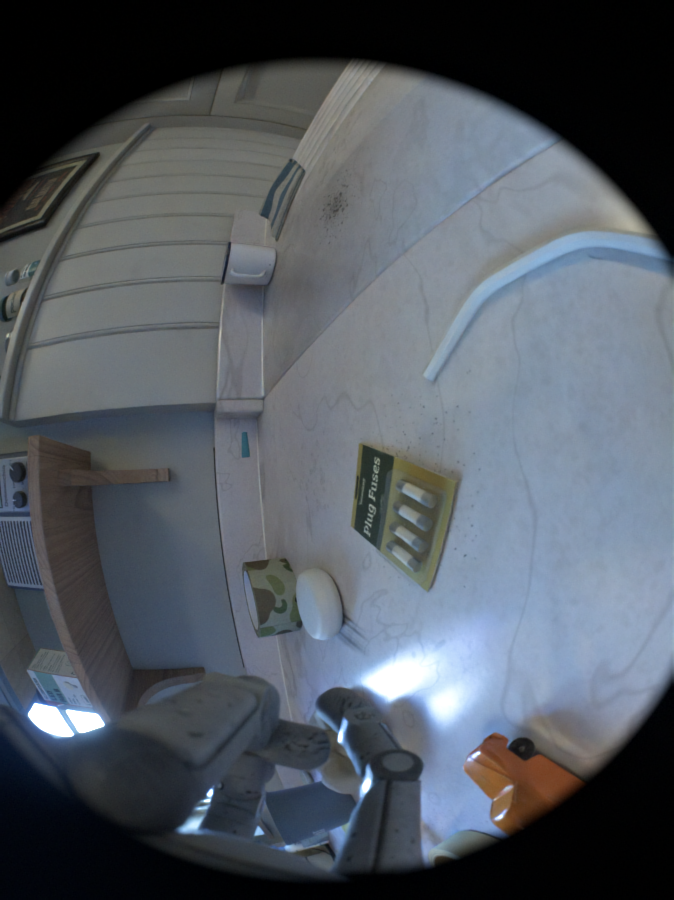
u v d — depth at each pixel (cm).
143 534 43.6
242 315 44.0
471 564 11.1
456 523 12.0
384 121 9.3
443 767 9.6
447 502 12.3
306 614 24.4
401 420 15.4
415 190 10.3
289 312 32.0
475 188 6.9
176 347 41.5
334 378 22.4
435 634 12.8
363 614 19.9
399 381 15.2
